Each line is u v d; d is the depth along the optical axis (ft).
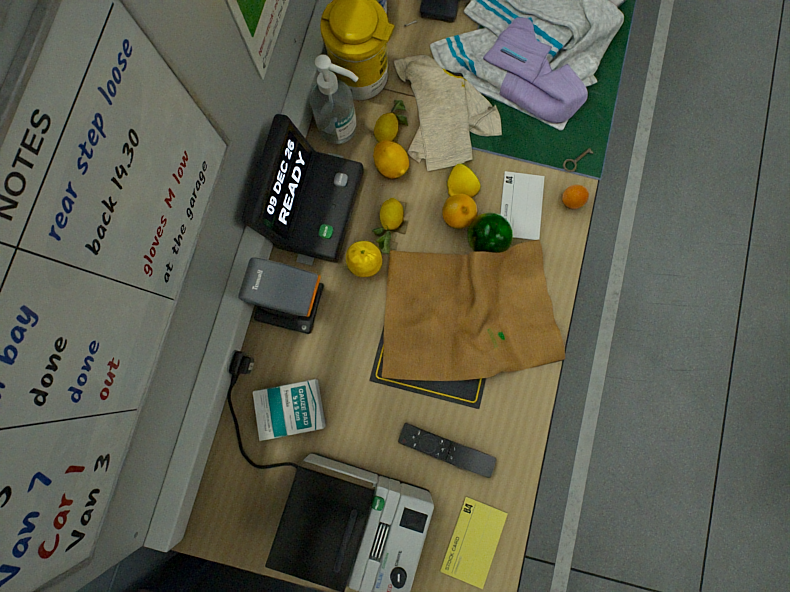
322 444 2.813
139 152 1.648
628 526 5.438
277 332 2.912
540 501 5.466
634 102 6.266
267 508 2.753
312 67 2.971
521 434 2.840
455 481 2.792
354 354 2.899
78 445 1.721
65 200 1.374
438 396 2.860
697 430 5.618
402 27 3.250
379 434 2.827
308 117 3.048
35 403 1.458
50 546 1.708
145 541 2.528
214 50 2.011
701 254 5.955
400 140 3.121
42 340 1.422
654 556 5.392
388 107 3.156
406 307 2.934
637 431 5.605
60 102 1.273
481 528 2.746
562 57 3.069
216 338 2.699
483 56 3.202
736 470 5.553
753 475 5.548
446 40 3.224
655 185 6.089
